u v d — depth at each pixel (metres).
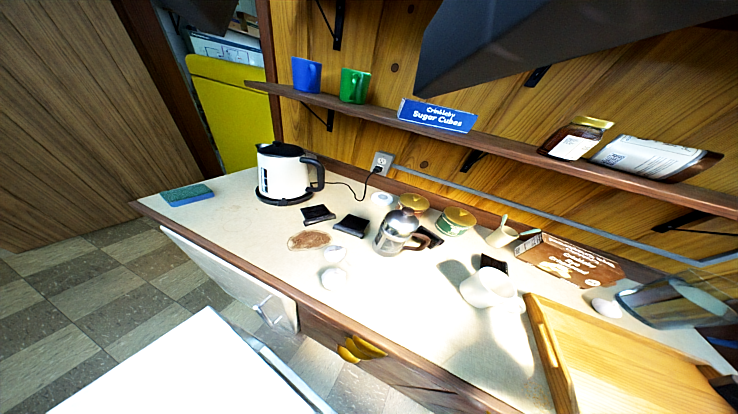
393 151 0.679
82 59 0.795
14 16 0.652
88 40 0.781
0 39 0.655
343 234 0.526
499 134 0.517
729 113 0.352
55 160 0.887
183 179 1.360
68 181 0.953
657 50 0.341
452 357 0.324
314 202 0.628
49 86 0.772
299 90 0.526
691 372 0.374
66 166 0.923
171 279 1.000
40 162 0.858
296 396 0.283
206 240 0.426
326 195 0.677
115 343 0.759
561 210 0.572
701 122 0.370
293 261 0.423
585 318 0.422
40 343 0.720
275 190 0.544
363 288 0.400
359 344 0.392
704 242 0.481
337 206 0.633
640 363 0.370
